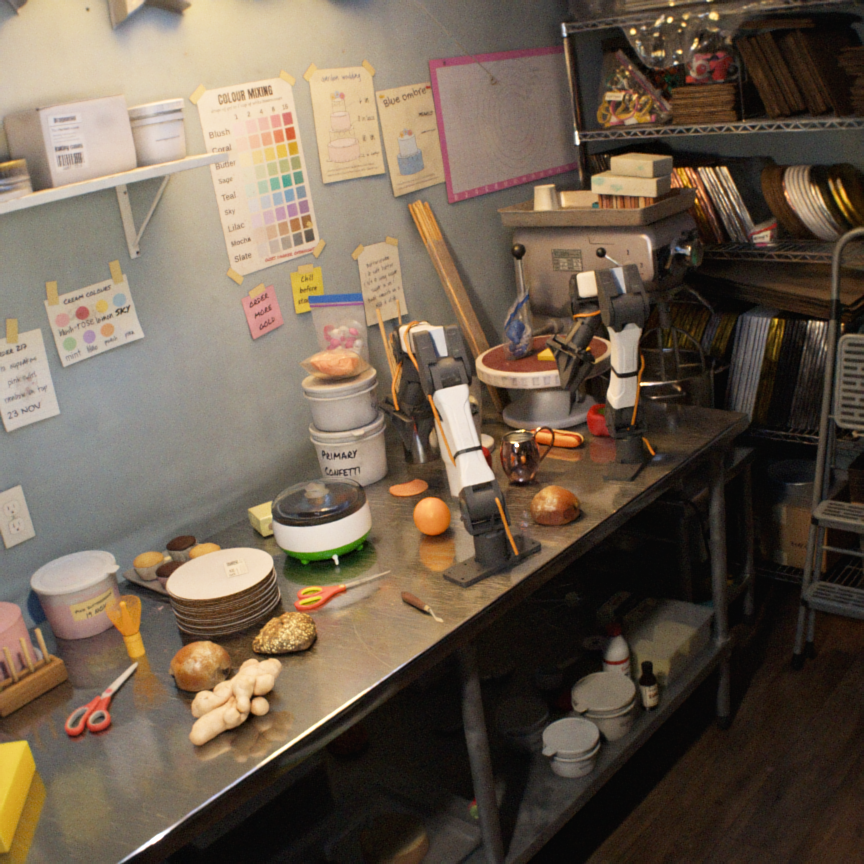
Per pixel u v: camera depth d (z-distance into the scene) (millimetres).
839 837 2308
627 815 2523
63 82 1947
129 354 2154
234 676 1685
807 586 2923
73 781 1455
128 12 1974
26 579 2033
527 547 1962
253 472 2451
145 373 2191
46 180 1799
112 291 2102
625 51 3420
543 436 2477
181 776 1439
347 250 2586
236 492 2420
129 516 2205
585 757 2222
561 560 1947
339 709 1554
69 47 1943
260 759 1457
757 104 3039
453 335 1980
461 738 2454
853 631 3127
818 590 2881
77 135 1807
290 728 1522
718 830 2413
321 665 1683
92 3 1964
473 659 1849
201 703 1556
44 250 1973
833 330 2760
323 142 2475
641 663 2421
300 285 2483
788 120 2952
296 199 2438
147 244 2151
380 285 2686
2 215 1895
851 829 2324
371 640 1737
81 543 2122
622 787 2628
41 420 2018
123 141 1884
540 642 2816
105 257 2079
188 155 2195
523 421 2600
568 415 2584
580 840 2464
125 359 2149
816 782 2509
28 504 2018
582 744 2231
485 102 2901
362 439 2364
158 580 2075
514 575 1885
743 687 2956
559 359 2386
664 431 2462
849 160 3152
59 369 2035
